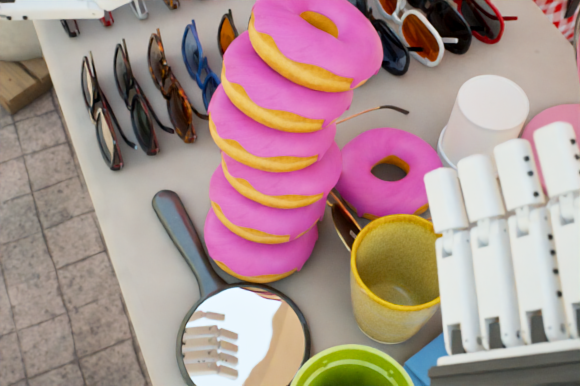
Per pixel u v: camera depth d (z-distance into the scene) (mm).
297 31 477
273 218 571
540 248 276
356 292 534
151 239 655
